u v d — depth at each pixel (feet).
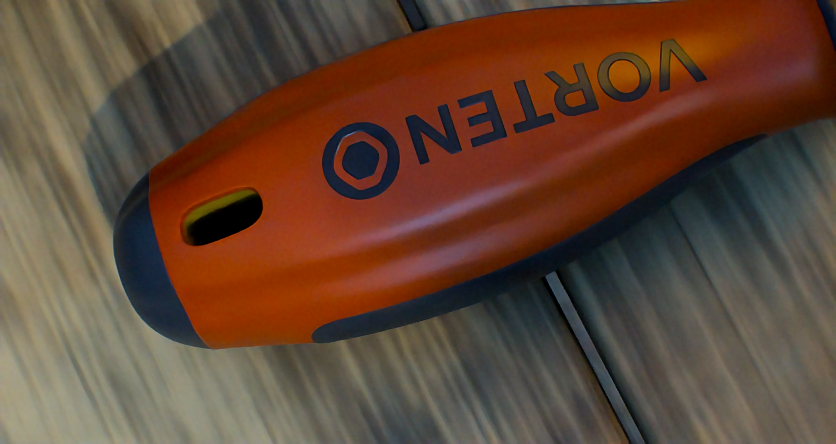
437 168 0.575
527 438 0.642
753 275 0.639
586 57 0.581
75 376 0.671
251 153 0.591
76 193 0.682
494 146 0.575
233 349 0.663
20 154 0.689
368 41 0.674
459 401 0.648
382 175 0.577
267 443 0.656
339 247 0.581
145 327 0.670
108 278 0.675
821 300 0.633
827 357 0.630
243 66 0.680
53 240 0.681
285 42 0.679
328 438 0.653
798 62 0.582
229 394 0.661
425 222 0.577
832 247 0.636
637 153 0.582
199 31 0.685
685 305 0.641
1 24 0.698
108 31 0.691
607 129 0.577
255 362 0.661
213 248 0.589
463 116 0.577
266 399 0.659
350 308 0.594
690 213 0.646
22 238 0.683
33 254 0.681
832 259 0.635
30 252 0.682
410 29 0.677
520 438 0.642
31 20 0.697
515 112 0.576
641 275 0.645
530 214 0.582
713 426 0.632
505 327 0.649
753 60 0.582
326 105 0.588
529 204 0.580
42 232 0.682
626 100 0.577
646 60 0.581
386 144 0.578
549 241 0.588
